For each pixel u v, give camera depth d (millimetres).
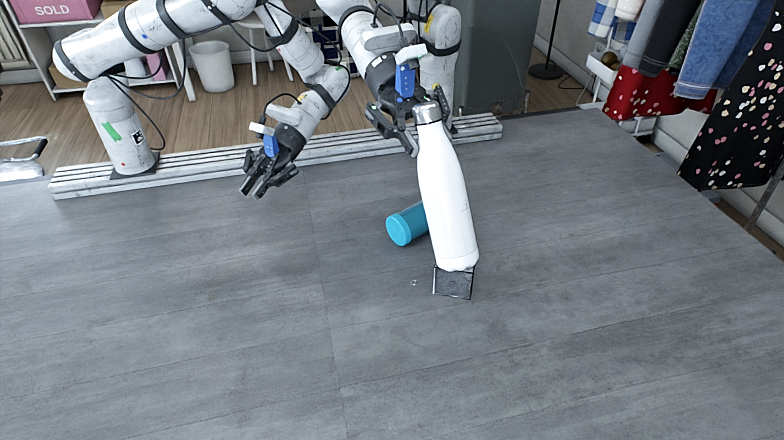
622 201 1227
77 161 2844
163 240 1121
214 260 1071
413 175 1317
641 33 1929
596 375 853
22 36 3148
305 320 945
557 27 3831
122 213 1196
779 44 1587
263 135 1020
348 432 776
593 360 876
